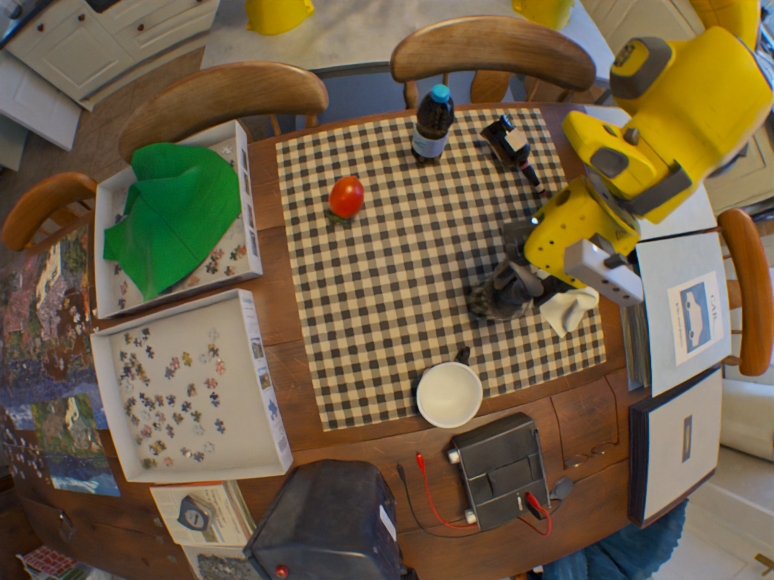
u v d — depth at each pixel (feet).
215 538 1.411
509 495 1.372
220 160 1.618
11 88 2.221
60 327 1.615
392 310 1.612
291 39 1.838
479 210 1.644
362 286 1.620
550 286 1.149
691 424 1.368
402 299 1.616
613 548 1.563
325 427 1.577
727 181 2.361
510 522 1.536
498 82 1.825
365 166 1.662
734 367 3.691
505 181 1.655
